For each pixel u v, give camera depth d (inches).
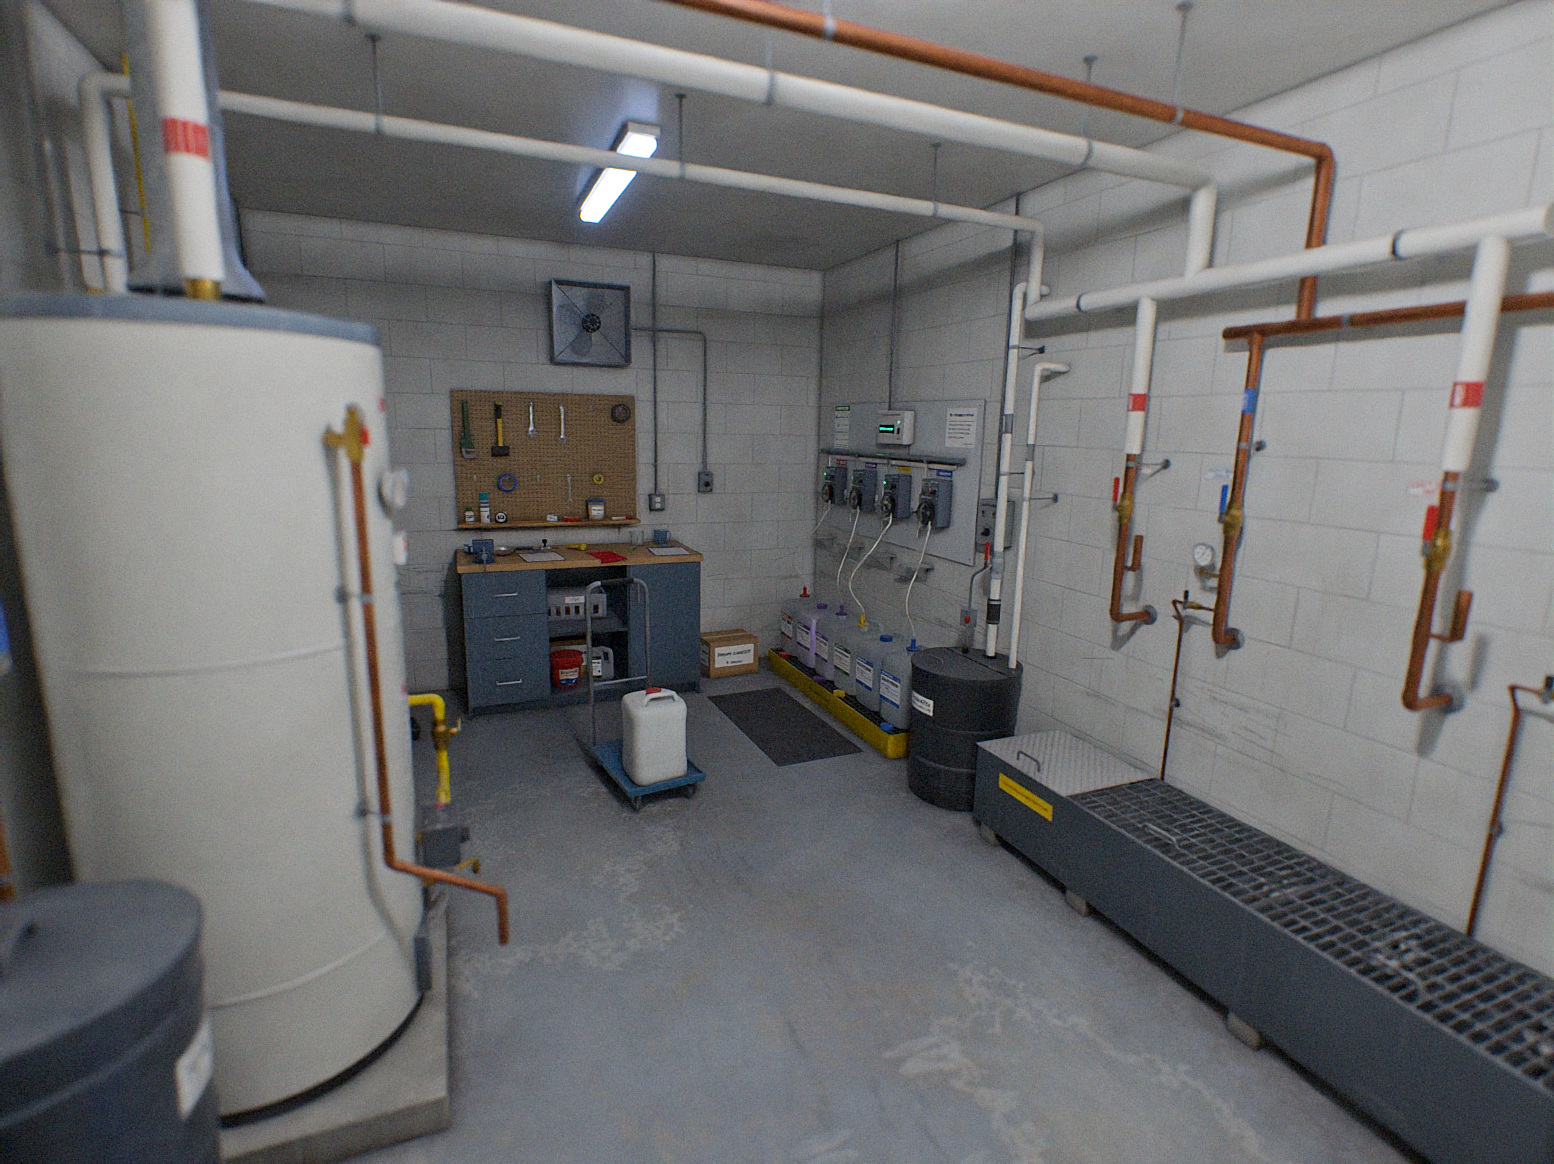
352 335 66.64
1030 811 116.16
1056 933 104.32
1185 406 110.24
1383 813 89.24
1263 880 90.09
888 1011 89.69
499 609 171.00
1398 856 88.03
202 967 52.18
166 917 50.90
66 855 75.27
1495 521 78.09
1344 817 93.27
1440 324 81.45
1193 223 98.05
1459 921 82.87
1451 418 74.20
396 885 76.79
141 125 62.29
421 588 186.27
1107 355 122.68
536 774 147.79
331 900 69.84
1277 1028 81.84
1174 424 112.08
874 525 192.66
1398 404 85.49
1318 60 86.71
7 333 55.44
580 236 177.63
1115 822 103.99
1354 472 90.07
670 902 109.22
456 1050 82.72
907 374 175.96
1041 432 137.31
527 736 165.45
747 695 192.36
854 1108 76.78
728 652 206.58
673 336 198.61
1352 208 88.64
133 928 49.48
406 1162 70.10
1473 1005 80.20
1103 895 103.57
